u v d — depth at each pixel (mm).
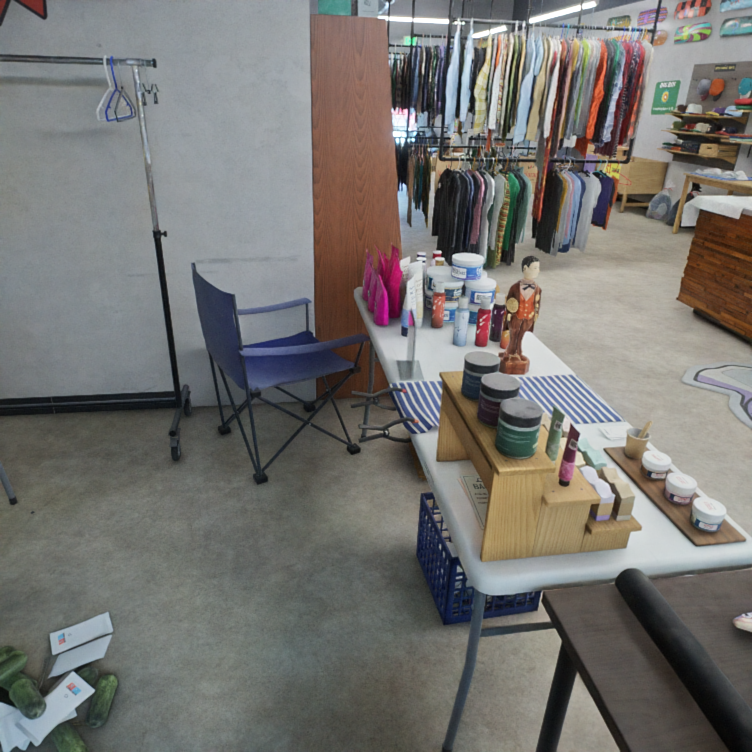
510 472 1002
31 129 2480
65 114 2476
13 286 2741
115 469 2612
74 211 2643
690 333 4369
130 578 2034
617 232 7687
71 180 2587
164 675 1702
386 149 2745
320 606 1947
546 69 5058
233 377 2385
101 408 3068
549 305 4871
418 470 2593
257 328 3015
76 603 1929
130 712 1598
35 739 1473
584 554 1143
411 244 6730
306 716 1602
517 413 1006
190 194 2689
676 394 3444
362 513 2386
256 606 1940
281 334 3049
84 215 2657
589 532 1102
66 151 2535
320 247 2894
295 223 2818
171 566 2091
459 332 2055
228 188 2703
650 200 9296
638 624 993
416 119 9318
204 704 1625
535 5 12993
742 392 3464
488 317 2030
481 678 1722
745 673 913
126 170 2604
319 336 3096
